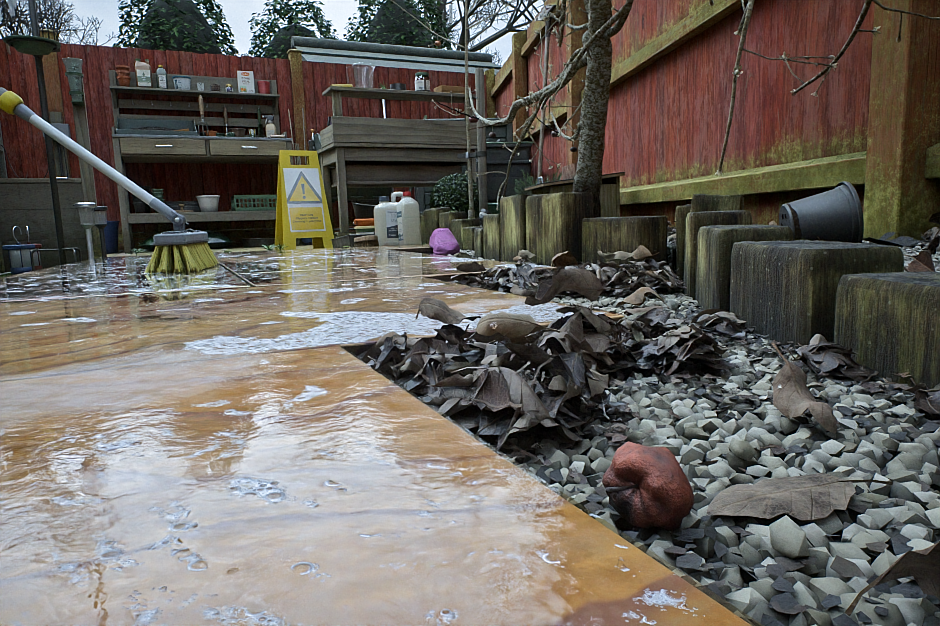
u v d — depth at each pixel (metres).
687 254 1.053
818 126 1.681
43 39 2.503
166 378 0.442
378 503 0.238
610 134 3.270
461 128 3.928
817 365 0.491
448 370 0.384
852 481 0.284
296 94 5.920
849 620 0.197
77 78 2.903
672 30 2.388
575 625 0.164
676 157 2.520
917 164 1.280
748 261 0.696
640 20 2.813
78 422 0.346
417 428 0.323
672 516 0.249
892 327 0.479
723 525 0.263
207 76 5.555
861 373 0.475
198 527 0.222
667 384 0.477
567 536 0.210
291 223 3.690
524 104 2.260
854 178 1.481
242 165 5.816
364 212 3.942
